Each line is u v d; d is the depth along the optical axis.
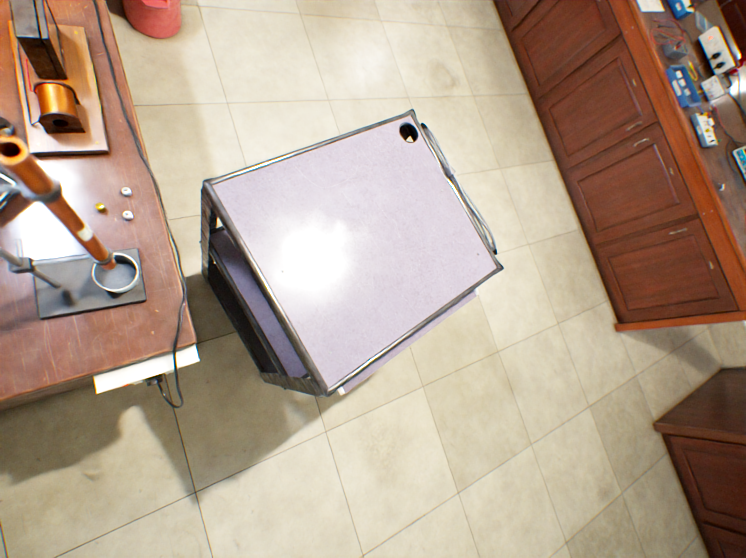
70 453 1.454
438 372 2.196
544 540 2.228
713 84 2.389
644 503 2.624
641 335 3.029
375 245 1.003
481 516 2.099
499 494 2.176
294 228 0.921
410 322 0.994
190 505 1.571
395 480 1.947
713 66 2.528
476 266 1.129
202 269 1.572
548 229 2.865
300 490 1.754
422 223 1.083
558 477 2.375
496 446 2.242
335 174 1.002
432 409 2.126
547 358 2.565
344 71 2.416
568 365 2.629
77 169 0.895
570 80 2.770
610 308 2.950
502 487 2.195
